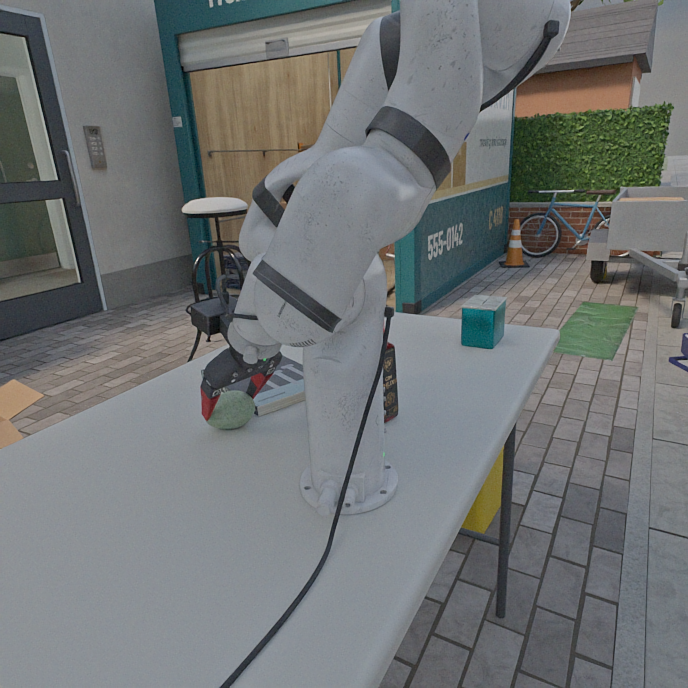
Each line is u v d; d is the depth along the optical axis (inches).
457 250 182.89
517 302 164.17
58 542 24.08
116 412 36.32
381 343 24.12
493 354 43.39
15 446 32.56
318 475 24.91
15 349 142.50
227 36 158.47
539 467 79.57
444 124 18.51
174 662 18.07
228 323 29.66
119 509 26.10
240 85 197.79
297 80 227.23
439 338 47.68
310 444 25.60
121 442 32.36
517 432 89.49
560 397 101.20
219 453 30.59
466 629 53.43
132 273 183.82
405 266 150.90
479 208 199.43
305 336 20.02
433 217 159.07
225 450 30.87
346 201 17.41
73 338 149.63
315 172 17.83
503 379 38.61
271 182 25.47
